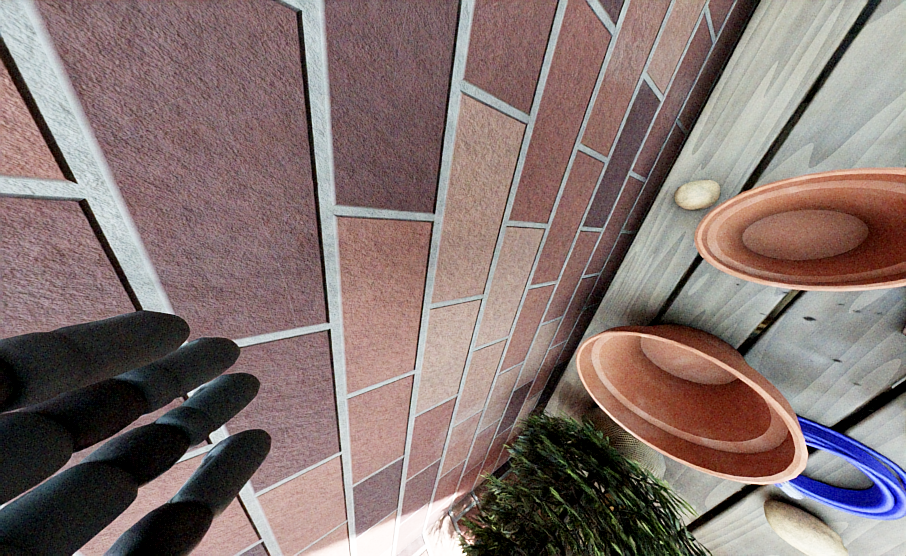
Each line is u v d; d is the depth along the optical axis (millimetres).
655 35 211
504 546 221
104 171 80
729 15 268
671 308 321
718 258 224
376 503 317
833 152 212
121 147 80
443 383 275
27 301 83
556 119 188
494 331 288
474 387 328
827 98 212
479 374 319
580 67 178
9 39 63
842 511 223
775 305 246
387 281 166
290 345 146
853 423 217
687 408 265
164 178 88
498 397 402
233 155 96
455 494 526
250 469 53
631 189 329
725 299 277
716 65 306
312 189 116
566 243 292
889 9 187
